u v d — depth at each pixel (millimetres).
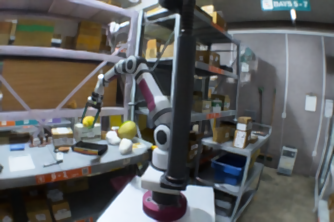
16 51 863
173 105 460
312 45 2361
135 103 1160
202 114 1636
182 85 442
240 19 3239
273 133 3035
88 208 971
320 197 1403
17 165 670
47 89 1194
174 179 465
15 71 965
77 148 1022
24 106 967
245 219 1620
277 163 2953
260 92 3174
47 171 715
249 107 3381
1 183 508
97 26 1383
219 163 1519
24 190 798
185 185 456
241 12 2894
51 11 1302
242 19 3215
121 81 1902
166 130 546
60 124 2628
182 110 448
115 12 1400
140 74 643
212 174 1705
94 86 1510
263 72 3136
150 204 573
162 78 1982
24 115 977
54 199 800
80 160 922
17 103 1012
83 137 1195
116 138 1259
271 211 1689
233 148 1376
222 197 1660
